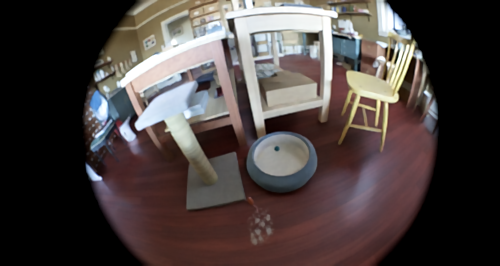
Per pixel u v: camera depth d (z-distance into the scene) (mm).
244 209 686
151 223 579
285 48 3580
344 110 1113
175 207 702
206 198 727
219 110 991
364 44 1506
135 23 2044
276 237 539
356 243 394
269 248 496
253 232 575
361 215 504
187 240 528
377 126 984
